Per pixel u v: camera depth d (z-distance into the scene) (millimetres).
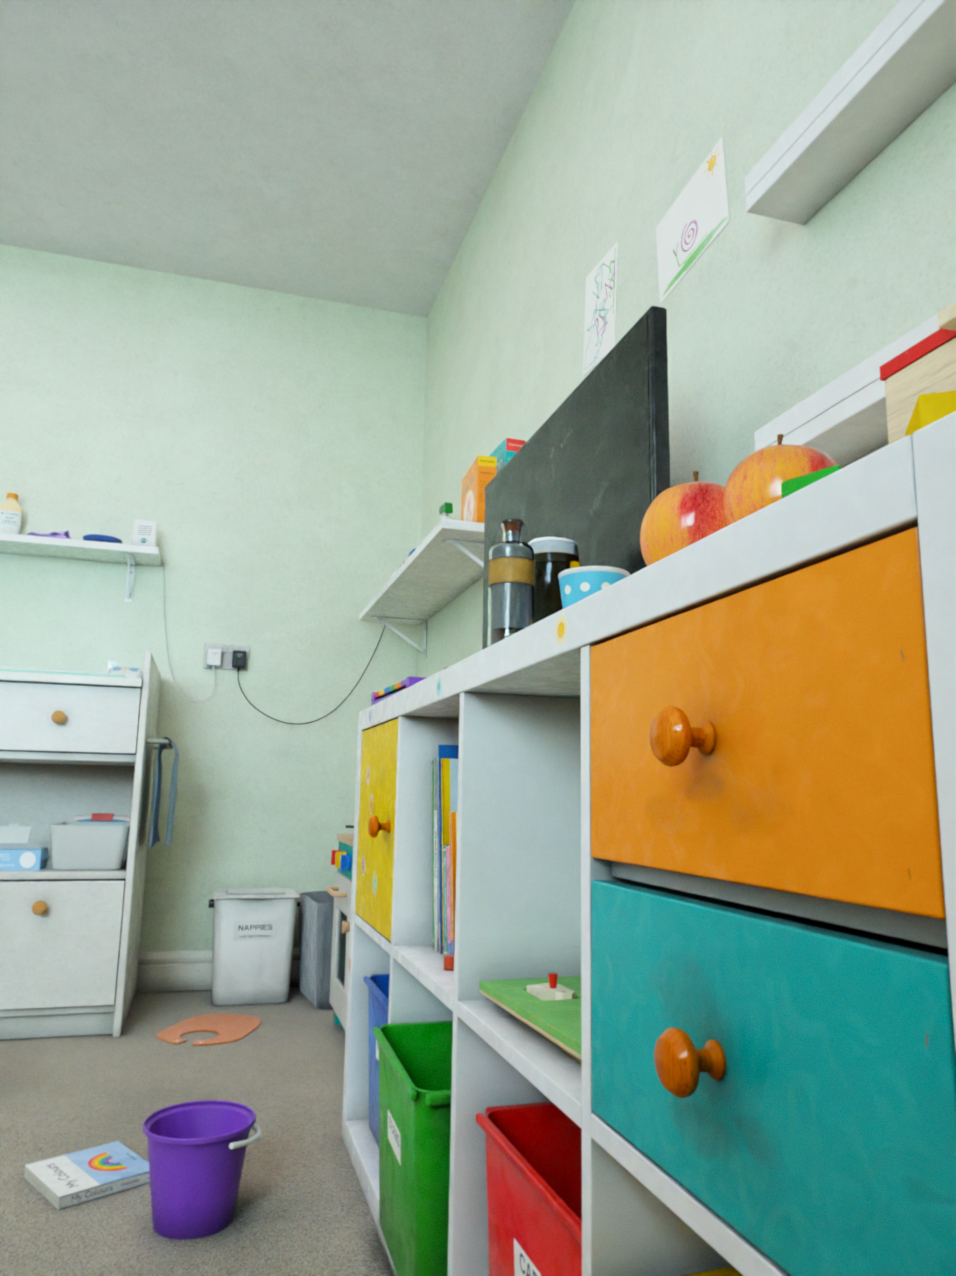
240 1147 1268
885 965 368
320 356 3193
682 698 542
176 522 2955
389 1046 1151
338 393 3190
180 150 2490
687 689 537
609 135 1753
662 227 1500
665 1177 524
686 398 1383
